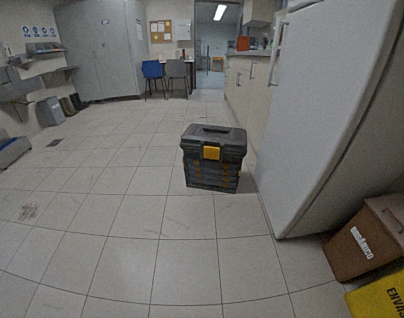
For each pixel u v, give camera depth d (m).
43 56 1.730
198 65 8.049
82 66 2.384
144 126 1.935
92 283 0.561
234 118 2.221
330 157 0.416
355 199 0.595
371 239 0.449
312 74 0.456
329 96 0.395
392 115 0.319
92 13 1.833
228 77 2.413
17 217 0.743
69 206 0.892
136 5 2.164
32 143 1.600
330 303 0.518
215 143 0.857
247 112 1.465
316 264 0.677
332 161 0.423
